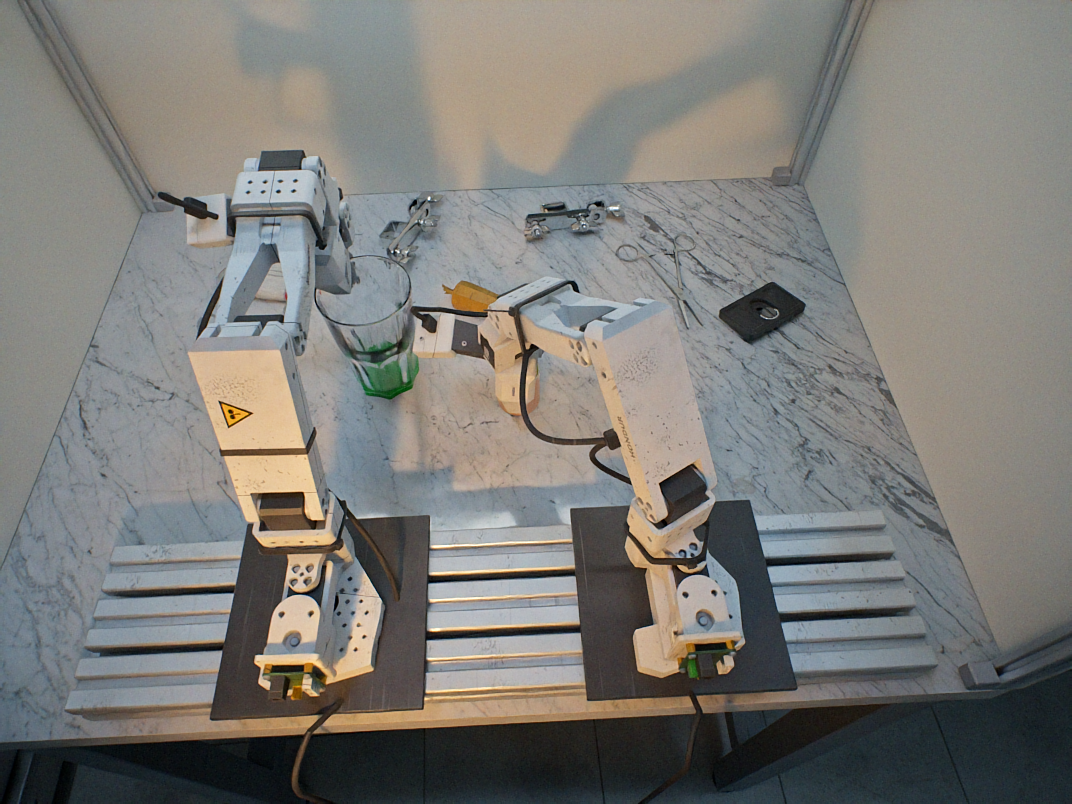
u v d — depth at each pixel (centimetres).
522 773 131.3
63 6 71.2
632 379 42.4
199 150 85.6
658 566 54.3
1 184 65.6
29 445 67.7
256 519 46.6
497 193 91.9
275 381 40.4
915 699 57.9
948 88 61.1
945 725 135.0
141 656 54.8
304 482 44.9
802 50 78.7
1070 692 138.0
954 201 61.0
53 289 72.3
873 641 55.3
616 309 43.4
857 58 76.5
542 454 69.3
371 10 72.9
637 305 43.6
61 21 72.4
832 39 77.8
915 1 65.4
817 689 56.5
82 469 69.1
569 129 85.6
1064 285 49.3
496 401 73.0
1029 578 54.1
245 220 45.6
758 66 80.0
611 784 130.1
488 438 70.4
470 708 56.0
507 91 81.1
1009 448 55.6
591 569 57.6
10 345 65.8
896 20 68.6
